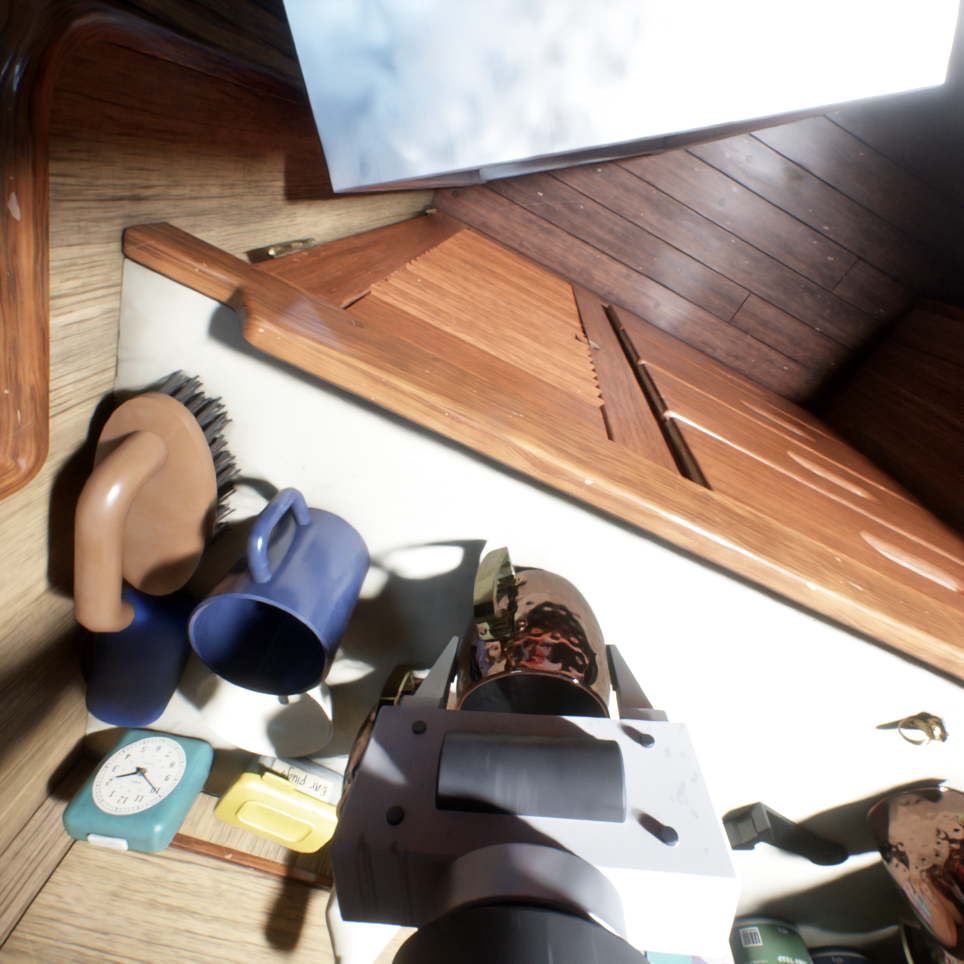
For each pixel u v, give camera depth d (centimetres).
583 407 39.8
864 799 45.5
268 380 29.5
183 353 29.0
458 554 34.9
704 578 34.3
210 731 48.1
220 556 36.7
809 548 33.8
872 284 101.3
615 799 17.6
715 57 30.0
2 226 20.3
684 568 34.0
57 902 44.6
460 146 33.2
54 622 35.8
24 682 35.6
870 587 33.2
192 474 28.7
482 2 29.6
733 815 48.4
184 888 48.7
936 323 96.1
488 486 32.0
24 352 23.1
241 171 33.5
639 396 50.6
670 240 100.1
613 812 17.5
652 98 31.2
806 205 95.4
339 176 34.6
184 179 28.5
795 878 53.4
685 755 20.1
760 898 56.2
